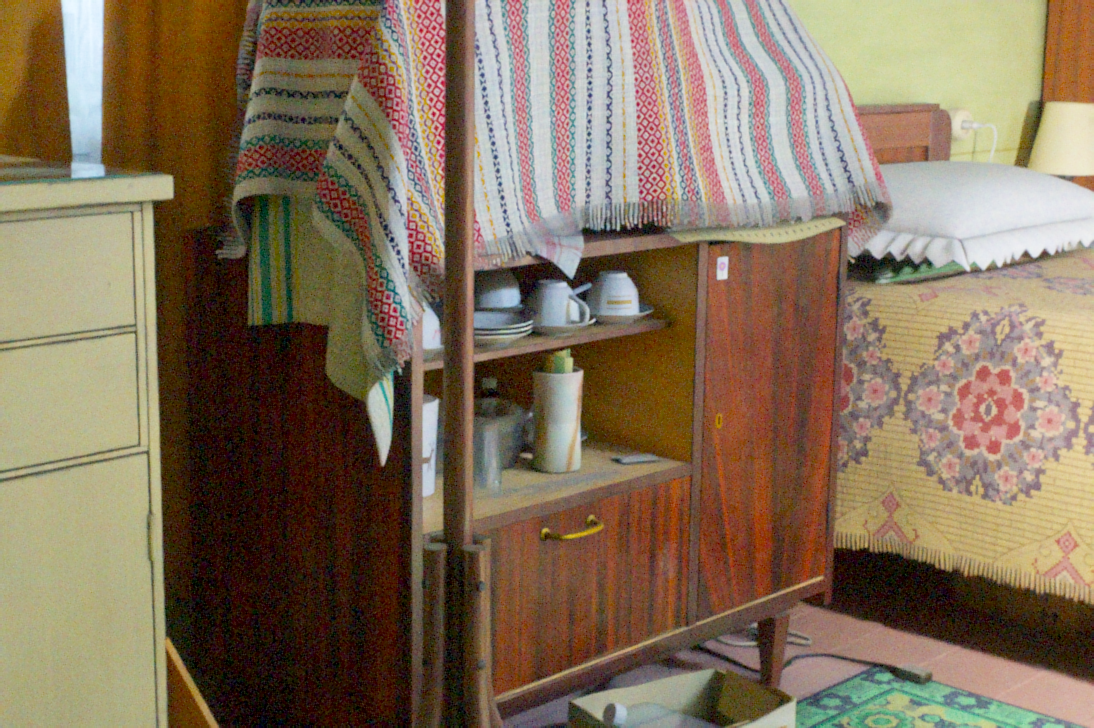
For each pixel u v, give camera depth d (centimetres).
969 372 269.7
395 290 194.4
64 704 178.4
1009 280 302.5
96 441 176.7
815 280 258.3
